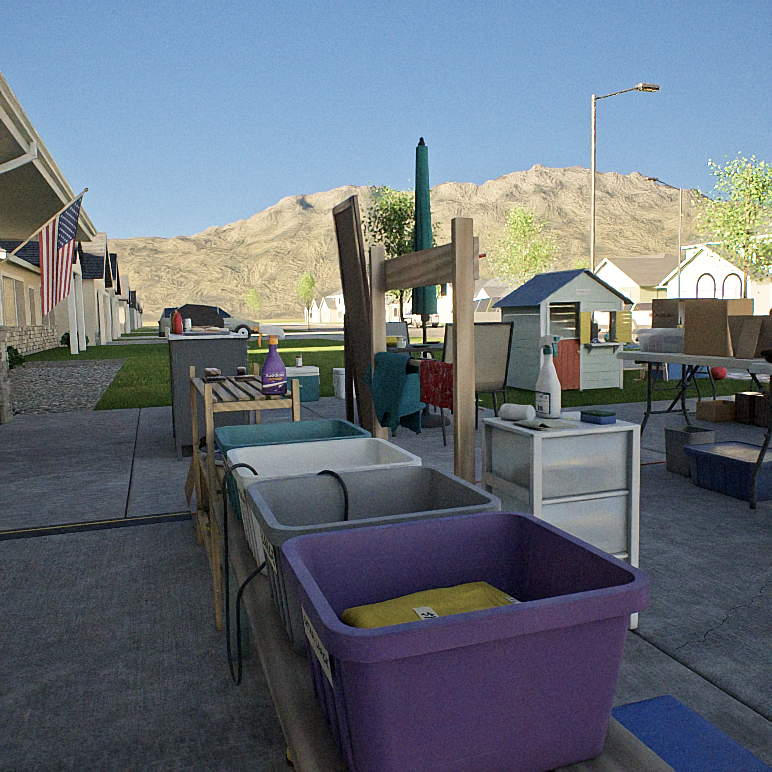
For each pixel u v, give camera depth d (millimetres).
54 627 2236
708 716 1670
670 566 2655
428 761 754
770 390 3368
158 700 1792
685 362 3675
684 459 4074
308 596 786
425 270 2658
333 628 702
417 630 699
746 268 12755
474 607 918
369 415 3481
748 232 12673
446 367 2397
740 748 1541
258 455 1702
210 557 2399
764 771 1462
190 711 1738
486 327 5119
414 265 2765
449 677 741
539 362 8367
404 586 1039
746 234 12689
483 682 757
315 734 902
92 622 2267
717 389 8430
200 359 4824
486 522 1086
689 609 2269
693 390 8348
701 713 1683
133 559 2860
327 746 876
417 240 6063
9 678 1919
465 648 740
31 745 1612
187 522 3369
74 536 3185
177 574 2680
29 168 8044
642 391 8226
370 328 3192
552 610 750
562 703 801
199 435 4866
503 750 786
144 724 1686
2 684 1888
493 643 751
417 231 6056
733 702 1727
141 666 1971
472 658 746
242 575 1468
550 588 996
